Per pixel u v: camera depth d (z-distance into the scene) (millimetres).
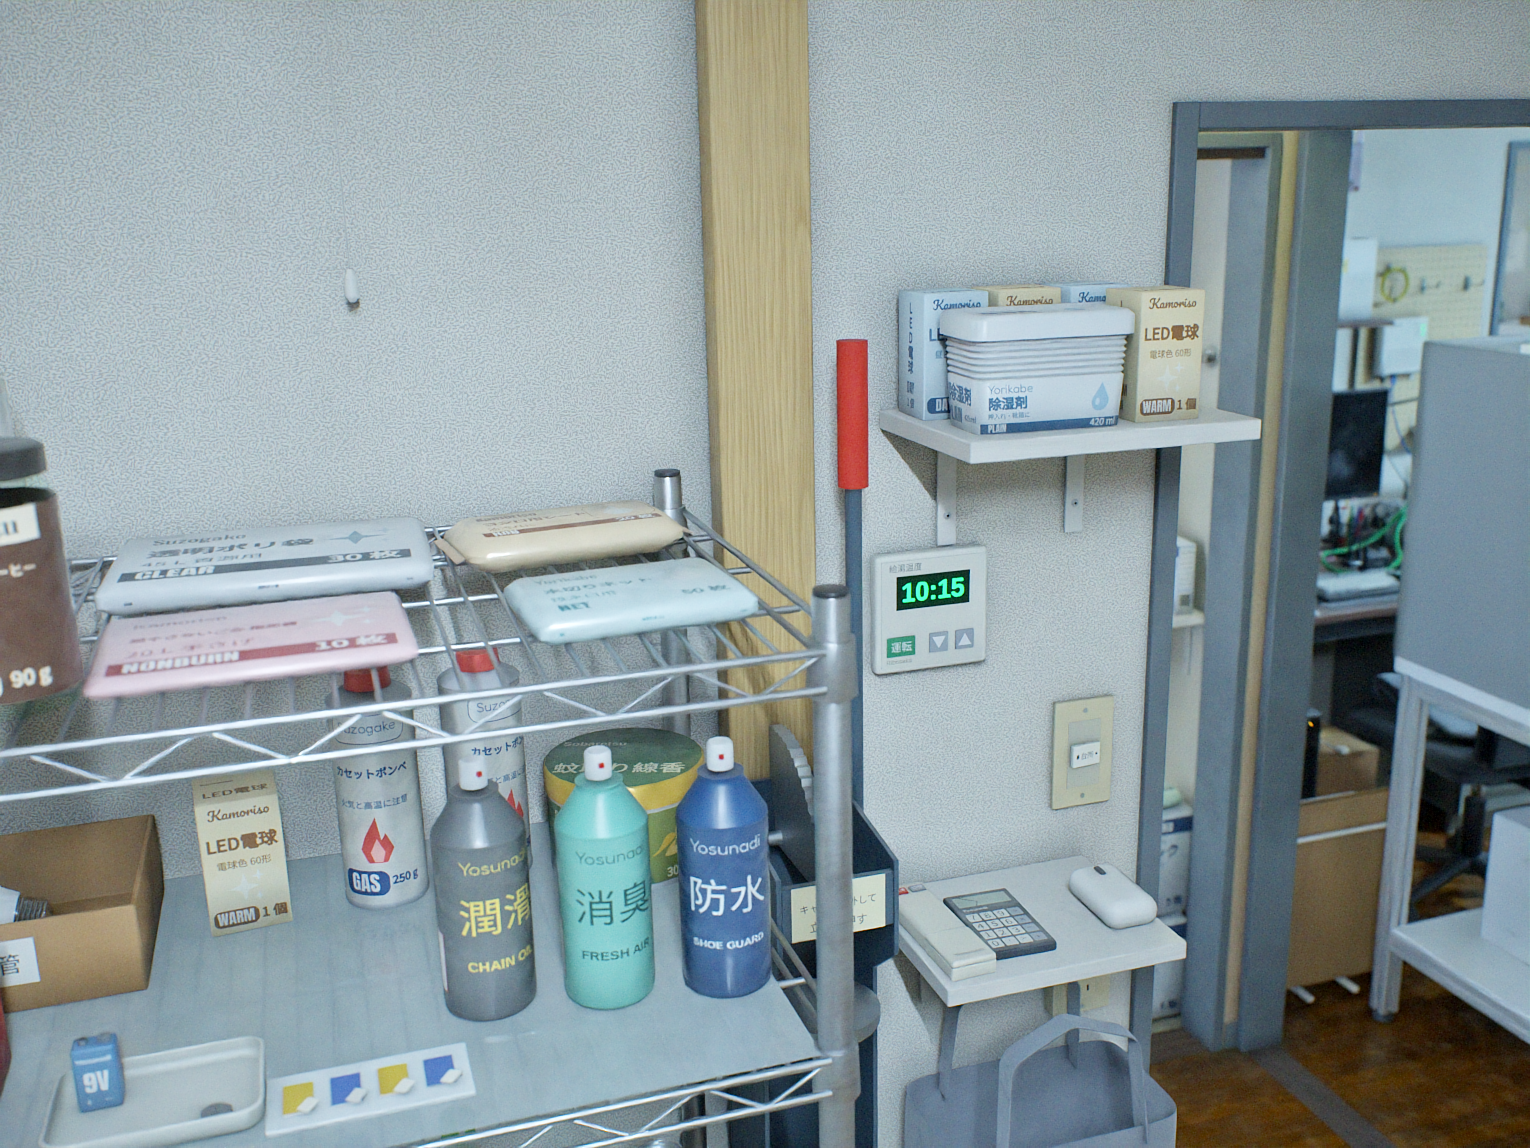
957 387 1243
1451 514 2807
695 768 1220
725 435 1281
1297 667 2875
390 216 1196
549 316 1256
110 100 1113
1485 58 1485
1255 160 2644
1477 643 2779
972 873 1532
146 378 1169
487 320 1240
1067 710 1511
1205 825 3016
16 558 785
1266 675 2867
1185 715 3136
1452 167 4248
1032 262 1384
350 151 1175
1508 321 7158
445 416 1249
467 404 1252
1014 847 1541
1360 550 4096
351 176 1179
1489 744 3312
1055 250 1388
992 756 1505
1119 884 1436
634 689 1364
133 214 1137
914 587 1407
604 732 1301
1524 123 1509
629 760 1236
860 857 1325
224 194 1154
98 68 1106
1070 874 1523
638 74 1230
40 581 798
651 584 977
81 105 1108
